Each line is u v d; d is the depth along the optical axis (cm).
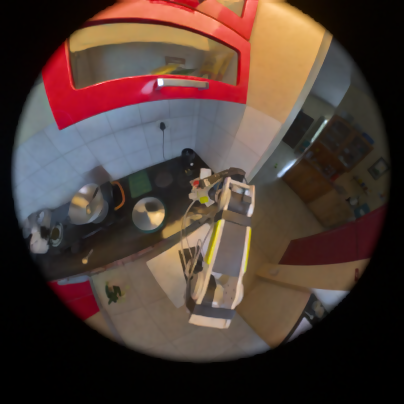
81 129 30.4
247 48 20.9
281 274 57.6
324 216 127.6
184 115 67.7
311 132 288.3
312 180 145.8
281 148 349.7
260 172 224.5
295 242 101.8
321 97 172.3
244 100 36.1
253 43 19.8
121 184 66.4
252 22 12.0
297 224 139.7
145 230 45.7
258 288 65.6
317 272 28.7
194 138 91.2
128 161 65.7
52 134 18.4
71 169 36.2
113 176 64.3
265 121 35.8
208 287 12.1
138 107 45.3
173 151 87.7
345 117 60.7
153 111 52.6
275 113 30.9
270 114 32.9
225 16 10.1
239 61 24.2
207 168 90.1
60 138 23.1
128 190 64.5
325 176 125.8
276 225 139.2
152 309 48.8
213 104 56.6
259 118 37.5
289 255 89.4
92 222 36.5
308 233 125.0
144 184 70.0
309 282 27.4
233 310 6.6
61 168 30.1
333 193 107.3
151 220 48.7
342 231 40.0
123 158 61.3
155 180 71.8
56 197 32.7
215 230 16.8
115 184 65.3
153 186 70.6
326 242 51.8
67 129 24.2
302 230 130.5
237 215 18.2
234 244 14.7
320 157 141.3
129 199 60.3
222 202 20.6
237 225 17.2
